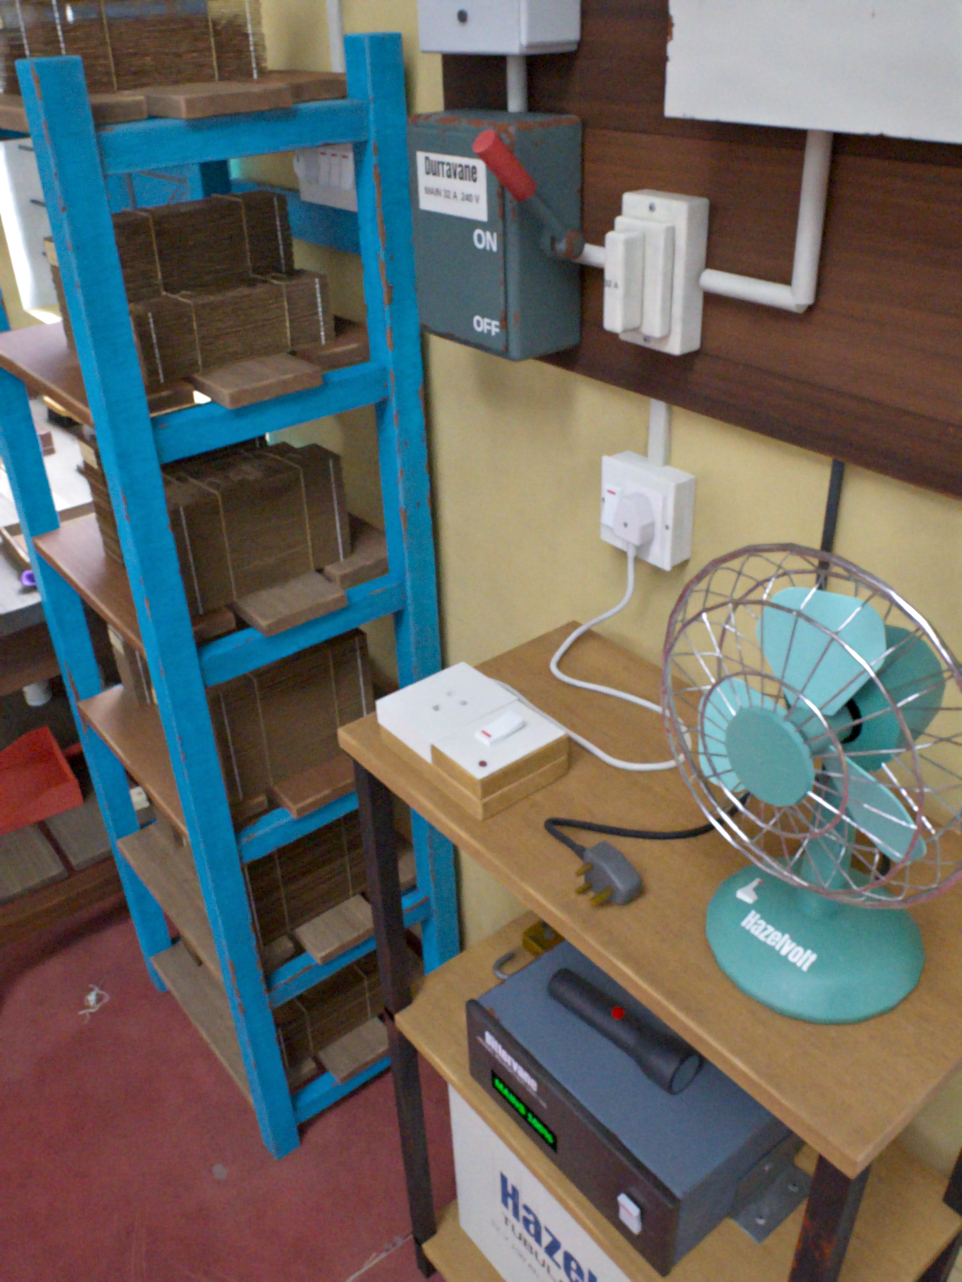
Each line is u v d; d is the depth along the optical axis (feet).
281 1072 5.235
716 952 2.473
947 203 2.305
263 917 5.064
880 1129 2.117
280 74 3.870
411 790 3.083
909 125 2.026
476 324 3.276
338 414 4.898
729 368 2.948
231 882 4.532
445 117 3.109
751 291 2.722
